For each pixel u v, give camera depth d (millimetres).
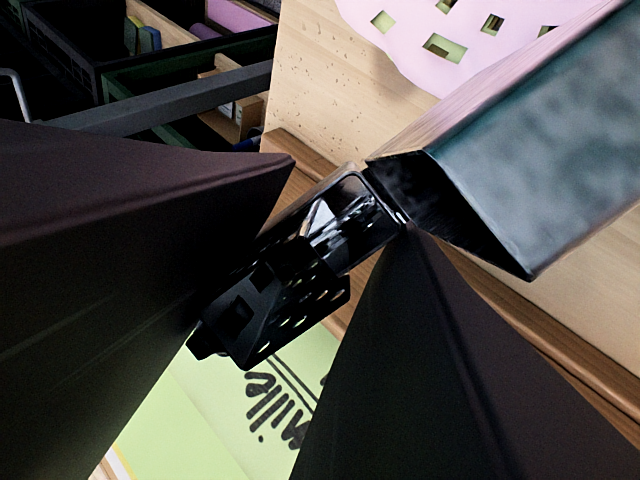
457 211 62
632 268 167
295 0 239
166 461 194
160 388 212
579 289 184
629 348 178
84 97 1084
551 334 189
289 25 248
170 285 51
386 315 58
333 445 52
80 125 613
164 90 708
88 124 618
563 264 185
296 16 242
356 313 76
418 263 56
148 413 206
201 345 64
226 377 209
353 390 55
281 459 188
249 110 1046
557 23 131
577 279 183
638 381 178
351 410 52
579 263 180
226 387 207
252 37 1255
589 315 185
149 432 202
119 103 665
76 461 52
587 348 186
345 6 164
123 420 62
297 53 251
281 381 205
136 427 204
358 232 67
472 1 145
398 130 221
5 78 1111
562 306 192
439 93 151
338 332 185
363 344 61
